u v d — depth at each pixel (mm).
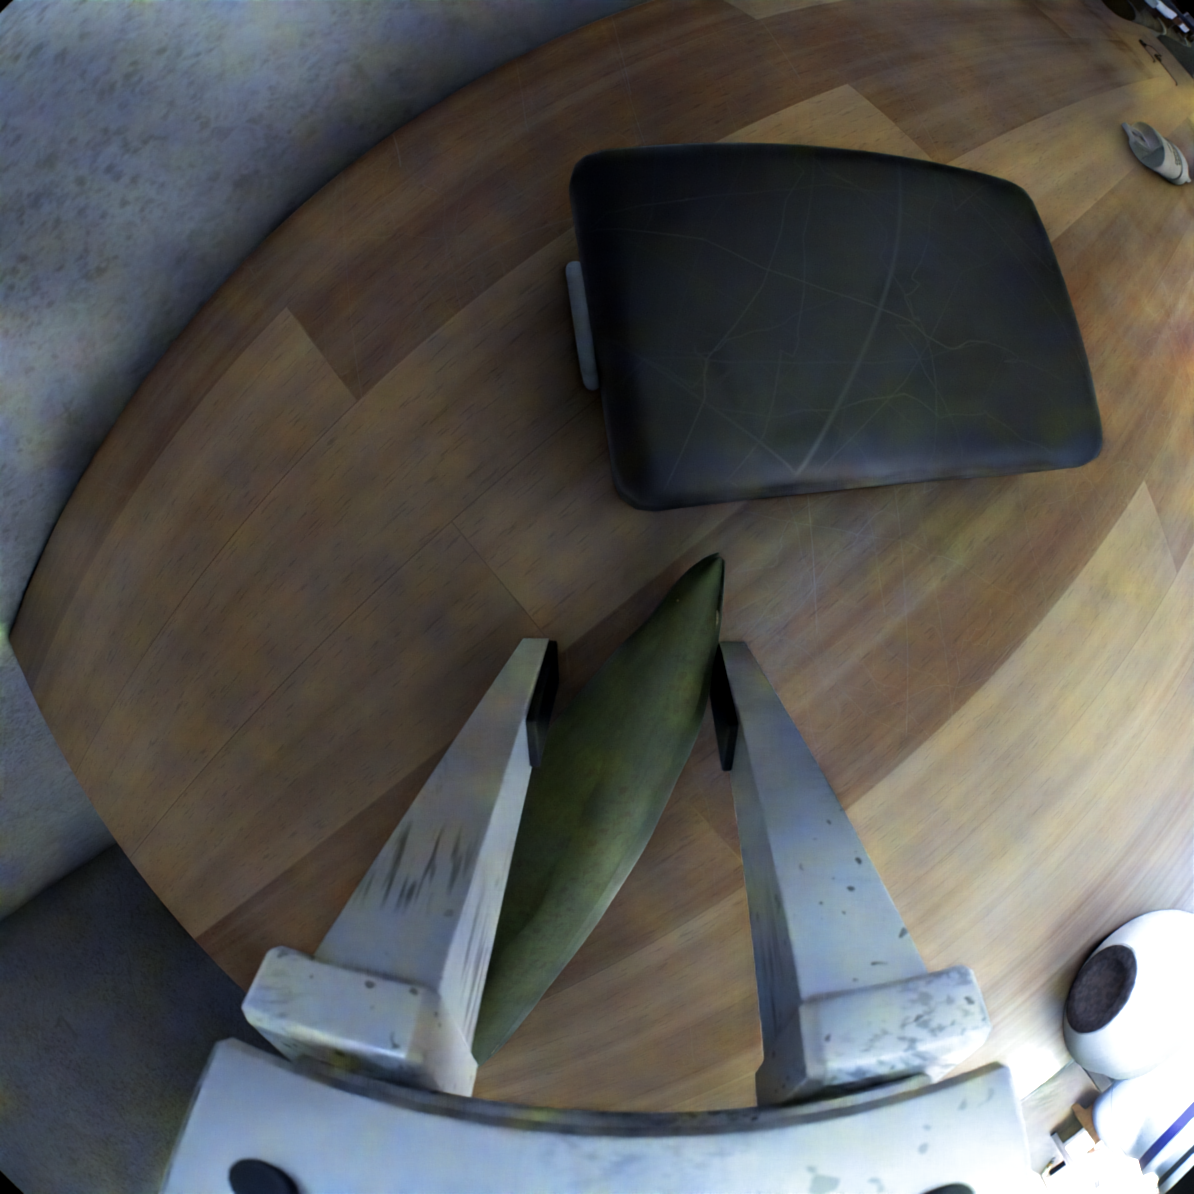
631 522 139
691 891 148
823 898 63
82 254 82
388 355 138
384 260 135
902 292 88
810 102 124
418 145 131
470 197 132
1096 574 134
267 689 148
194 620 147
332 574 144
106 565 148
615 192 88
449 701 146
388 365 138
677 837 147
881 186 85
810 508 137
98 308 102
